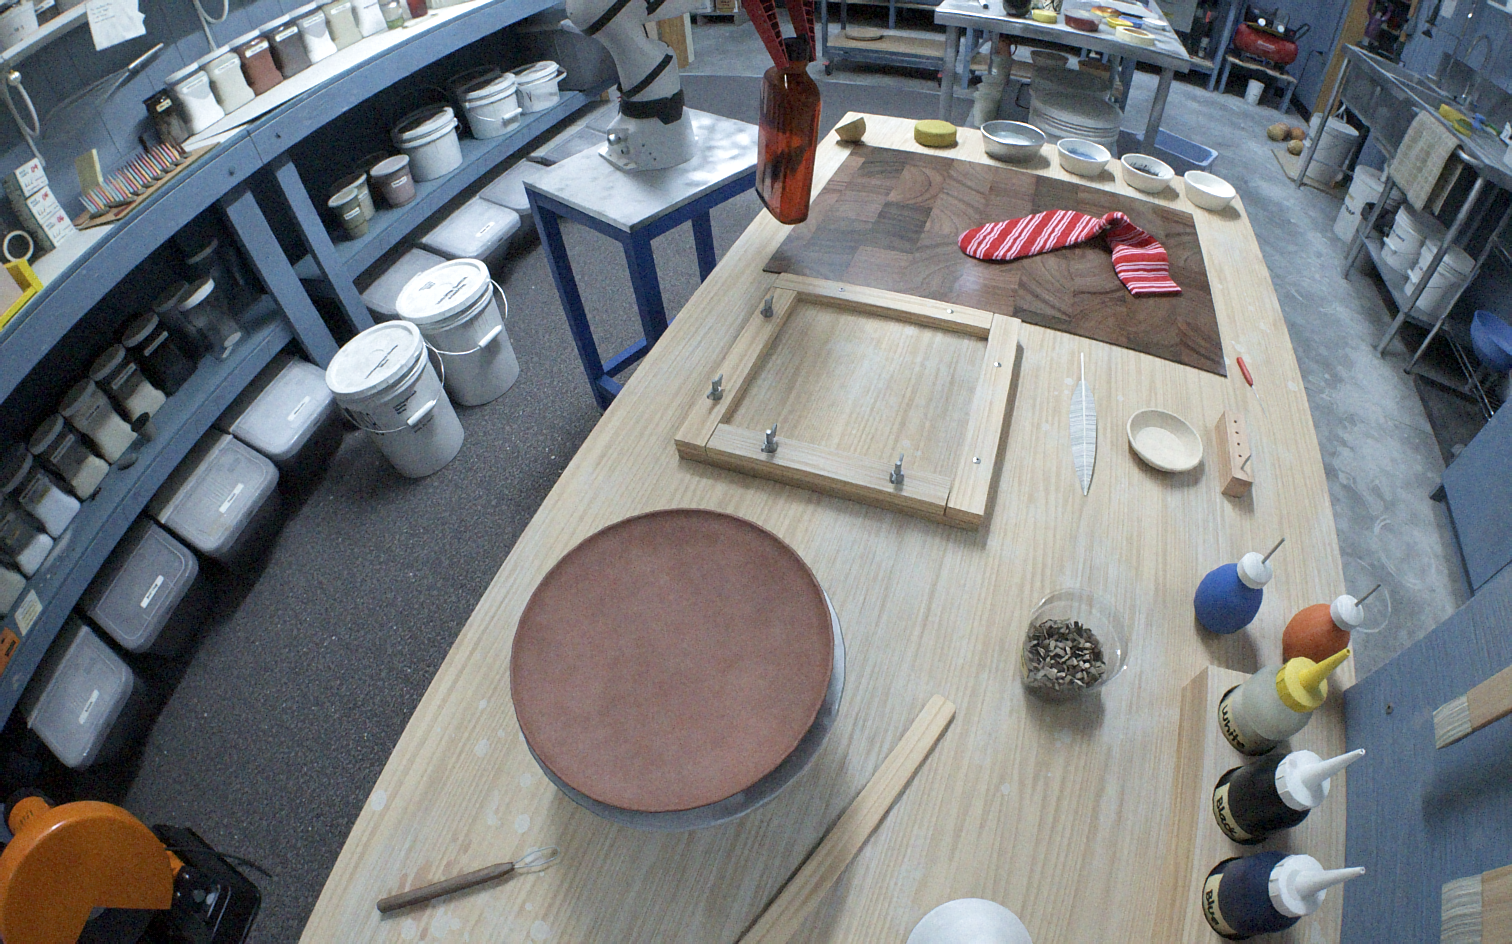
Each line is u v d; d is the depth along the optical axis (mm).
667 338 688
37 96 768
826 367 636
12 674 822
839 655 372
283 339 1489
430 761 421
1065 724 435
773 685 350
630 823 316
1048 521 538
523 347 2031
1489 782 244
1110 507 546
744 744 329
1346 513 1576
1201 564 509
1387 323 2159
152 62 1051
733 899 373
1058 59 3359
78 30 789
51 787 1066
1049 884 371
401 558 1548
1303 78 3781
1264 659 454
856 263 760
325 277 1551
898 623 487
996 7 1604
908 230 808
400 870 372
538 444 1768
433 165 1865
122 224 883
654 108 1057
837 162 945
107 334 1239
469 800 406
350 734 1262
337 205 1572
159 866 802
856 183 892
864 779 419
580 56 2206
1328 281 2317
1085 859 379
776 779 330
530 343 2042
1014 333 645
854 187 884
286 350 1932
